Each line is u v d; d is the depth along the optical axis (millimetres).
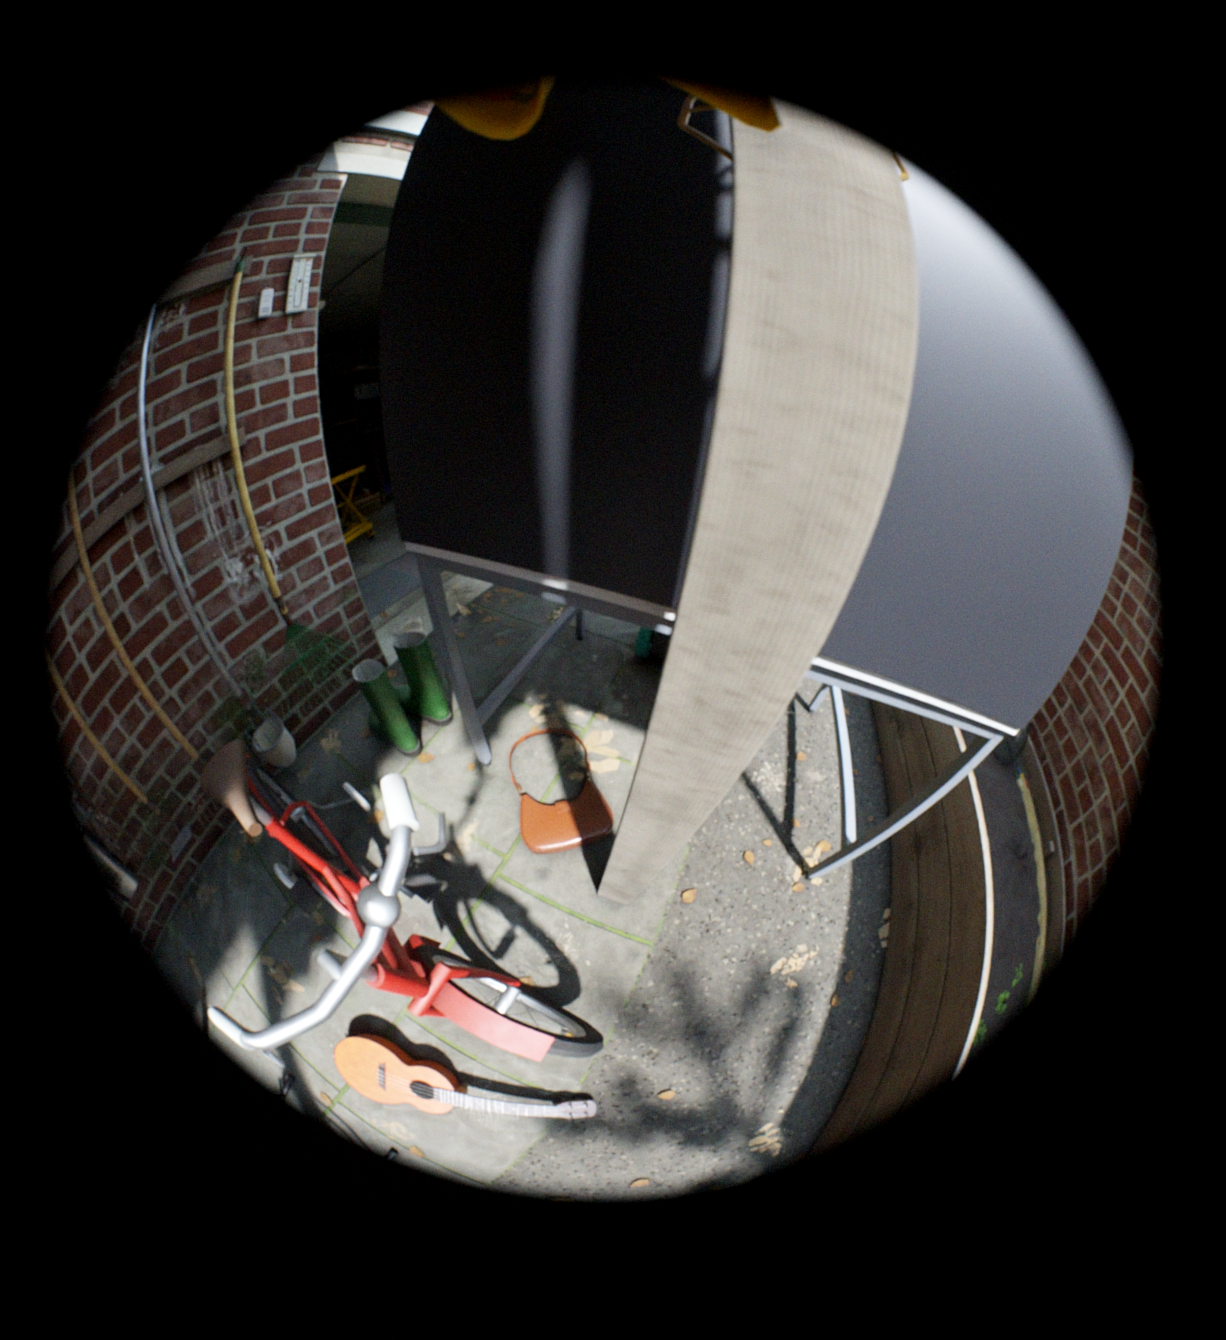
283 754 693
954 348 106
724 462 123
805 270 60
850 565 121
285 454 598
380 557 2103
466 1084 232
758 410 105
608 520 364
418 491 443
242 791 290
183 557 384
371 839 727
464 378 315
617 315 228
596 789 915
